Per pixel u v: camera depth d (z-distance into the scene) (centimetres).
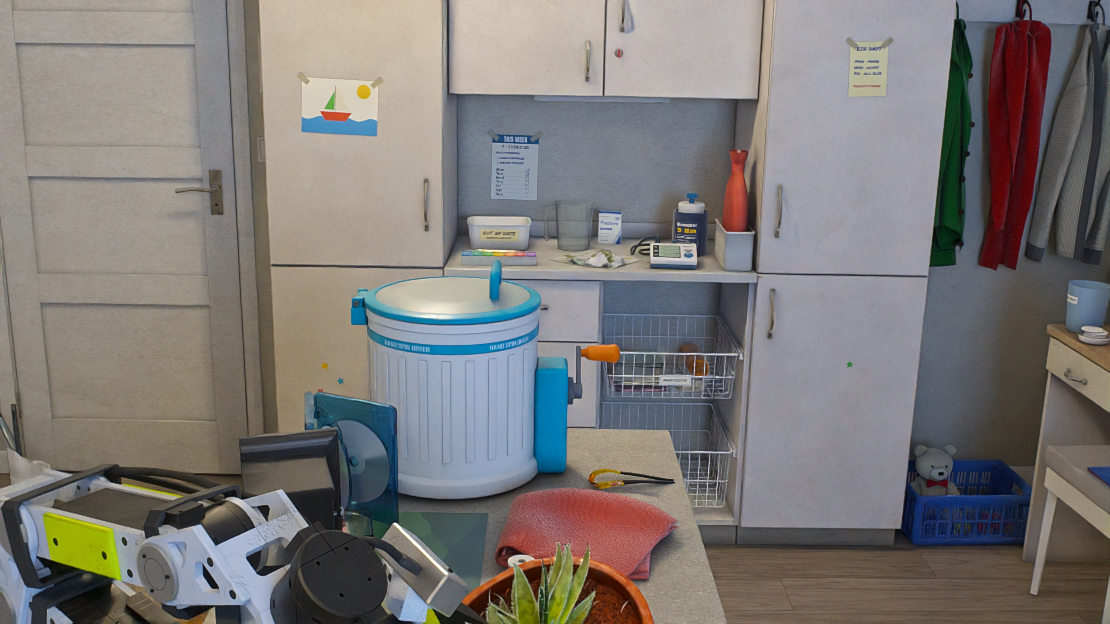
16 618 86.6
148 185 368.1
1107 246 373.8
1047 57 348.7
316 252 318.9
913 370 329.0
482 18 316.5
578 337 325.8
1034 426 390.0
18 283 374.8
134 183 367.9
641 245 356.8
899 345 327.0
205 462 391.6
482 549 144.7
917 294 323.2
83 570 86.6
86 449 390.1
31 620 86.4
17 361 381.8
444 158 316.6
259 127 362.0
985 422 389.5
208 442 389.7
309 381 328.6
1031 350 382.9
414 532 149.1
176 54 357.5
